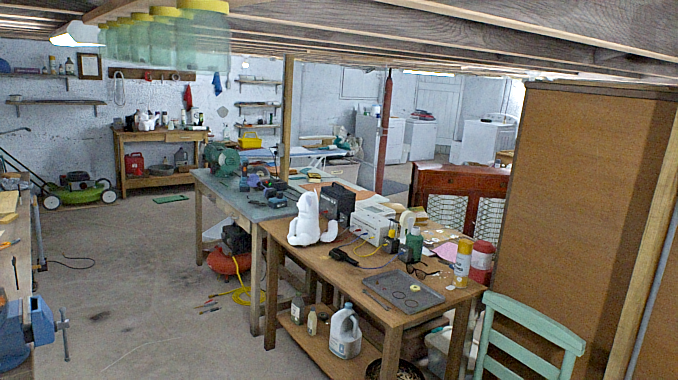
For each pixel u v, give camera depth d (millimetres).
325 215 2673
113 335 2737
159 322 2910
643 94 1406
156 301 3156
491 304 1758
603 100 1508
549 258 1725
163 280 3459
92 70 5204
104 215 4730
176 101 5895
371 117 8041
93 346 2619
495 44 1200
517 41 1255
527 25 604
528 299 1817
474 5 528
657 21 841
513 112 8510
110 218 4658
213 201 3204
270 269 2559
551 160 1683
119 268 3595
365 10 918
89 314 2935
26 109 4942
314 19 853
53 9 932
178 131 5462
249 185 3017
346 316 2330
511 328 1898
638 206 1447
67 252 3804
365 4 914
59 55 4998
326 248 2219
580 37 694
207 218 4876
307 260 2085
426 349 2751
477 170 4120
